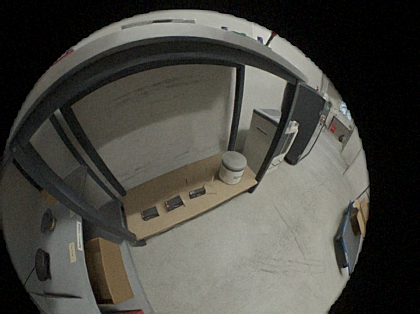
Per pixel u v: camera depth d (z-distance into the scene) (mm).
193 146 836
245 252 671
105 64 80
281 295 440
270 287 502
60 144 370
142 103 465
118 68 98
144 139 638
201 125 715
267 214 782
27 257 147
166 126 631
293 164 1020
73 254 254
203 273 639
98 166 536
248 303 479
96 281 506
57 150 377
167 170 919
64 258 243
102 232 708
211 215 837
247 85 526
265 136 639
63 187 213
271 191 878
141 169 801
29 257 161
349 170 617
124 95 390
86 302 172
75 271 223
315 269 436
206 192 752
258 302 464
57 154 391
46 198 334
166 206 671
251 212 810
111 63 84
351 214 357
